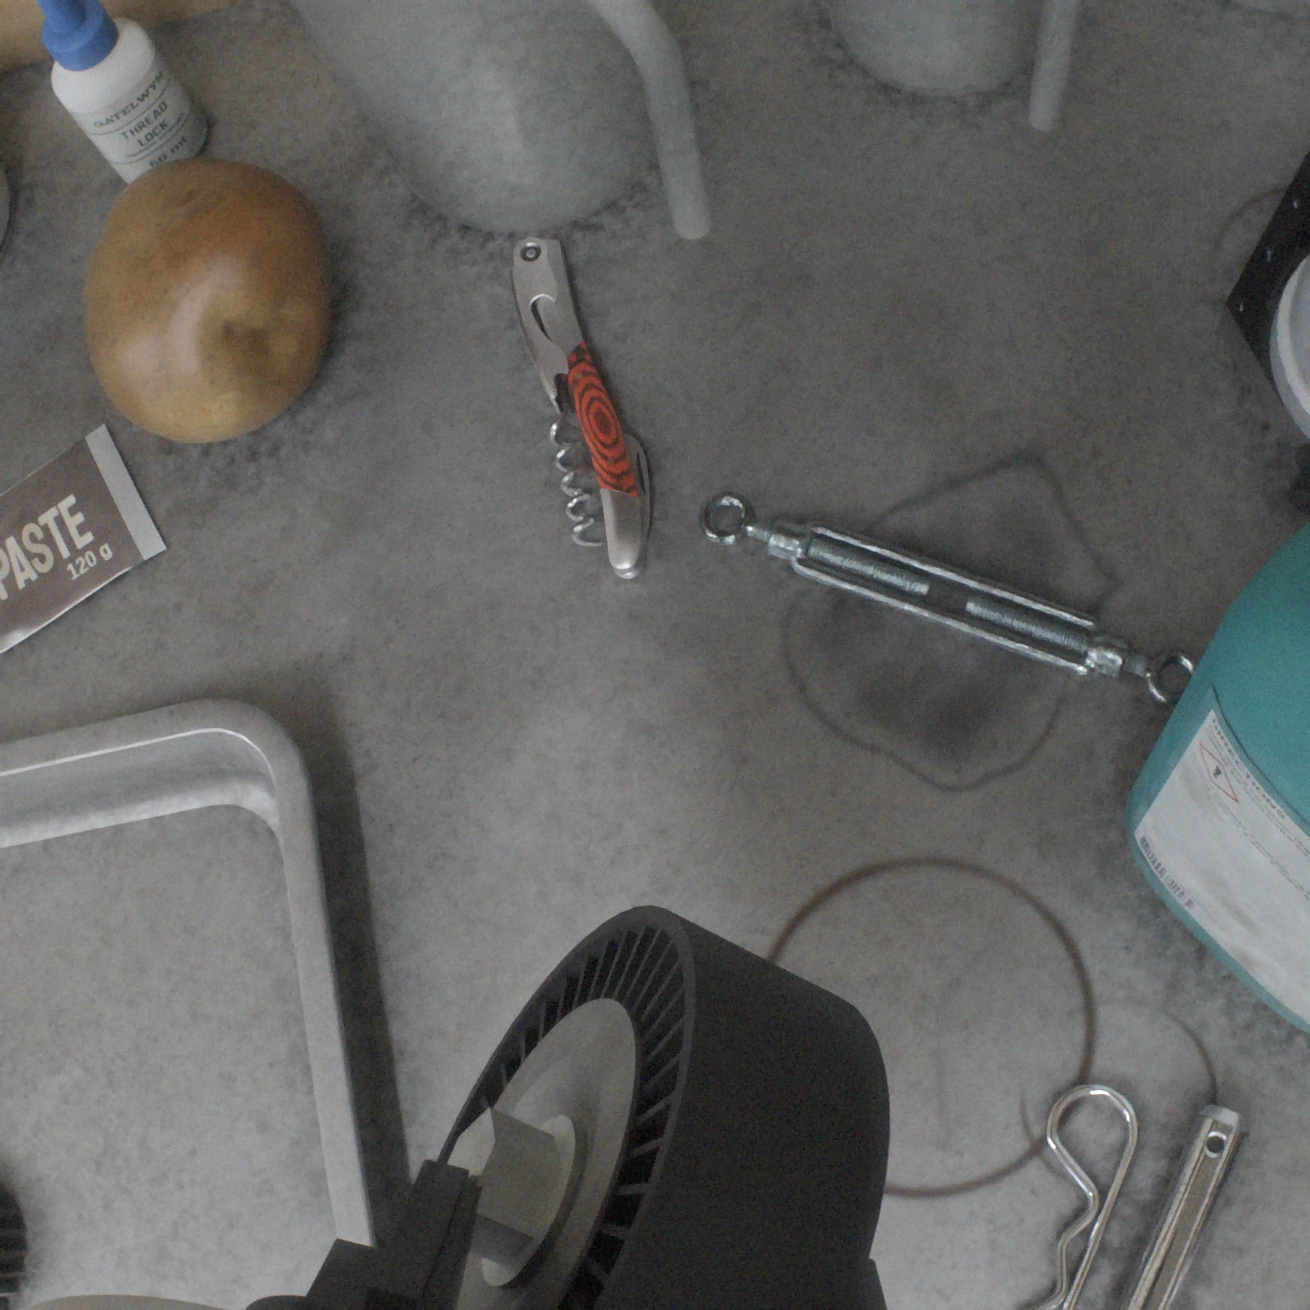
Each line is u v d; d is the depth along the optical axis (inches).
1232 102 21.52
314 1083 18.29
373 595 21.35
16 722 21.62
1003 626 19.87
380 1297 6.13
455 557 21.33
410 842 20.46
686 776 20.21
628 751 20.38
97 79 21.18
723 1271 6.62
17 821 20.90
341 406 22.11
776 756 20.12
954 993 19.13
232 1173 19.55
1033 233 21.40
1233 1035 18.55
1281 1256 17.83
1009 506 20.51
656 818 20.13
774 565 20.72
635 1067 7.42
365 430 21.97
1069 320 21.02
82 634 21.80
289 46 23.82
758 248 21.86
